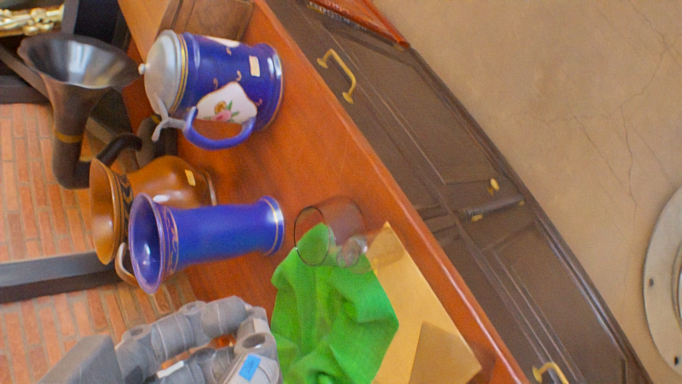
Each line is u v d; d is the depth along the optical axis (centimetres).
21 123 95.4
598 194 117.0
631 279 110.0
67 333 74.7
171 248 52.9
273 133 72.1
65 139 72.7
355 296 56.4
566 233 124.6
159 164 75.4
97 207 73.5
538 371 56.7
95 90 67.6
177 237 54.2
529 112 131.0
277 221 70.2
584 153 119.5
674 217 96.6
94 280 83.8
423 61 151.1
